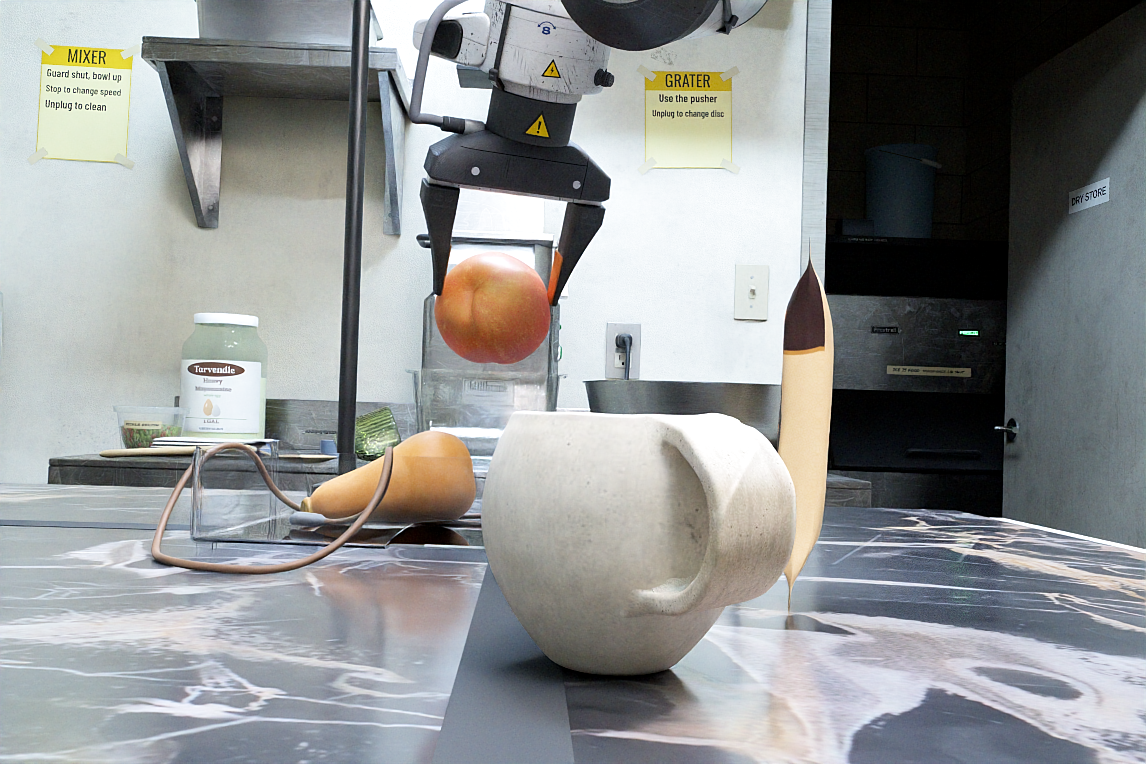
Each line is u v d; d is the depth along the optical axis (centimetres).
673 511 36.8
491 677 38.6
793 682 39.4
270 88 224.0
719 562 34.6
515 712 34.2
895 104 473.1
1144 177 273.3
